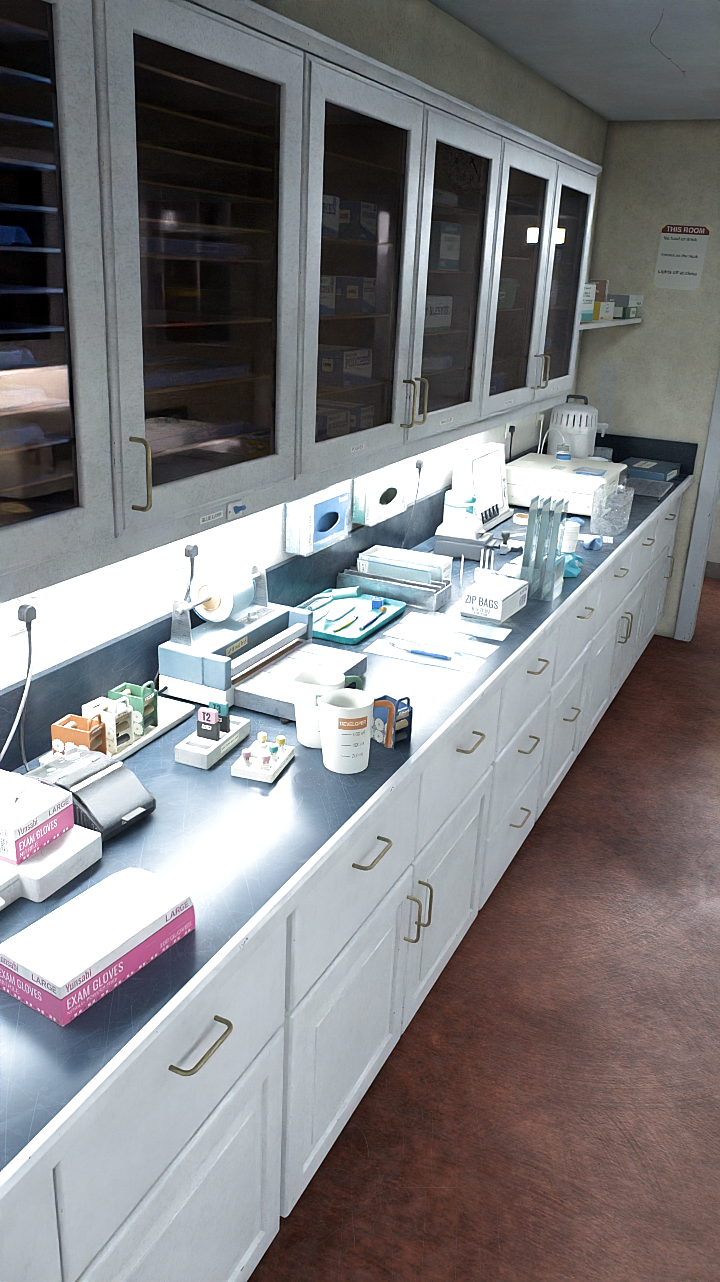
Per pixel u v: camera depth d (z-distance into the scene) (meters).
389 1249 1.877
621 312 4.528
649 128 4.542
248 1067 1.534
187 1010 1.262
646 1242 1.915
